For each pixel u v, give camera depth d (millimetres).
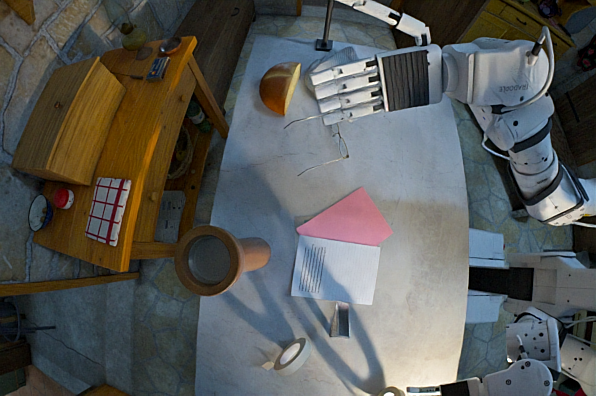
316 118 577
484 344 1092
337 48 645
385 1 1854
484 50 148
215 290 197
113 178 554
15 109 389
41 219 493
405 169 546
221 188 532
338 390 422
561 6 704
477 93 178
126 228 521
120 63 669
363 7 183
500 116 202
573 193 232
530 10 769
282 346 449
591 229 1038
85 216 527
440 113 592
